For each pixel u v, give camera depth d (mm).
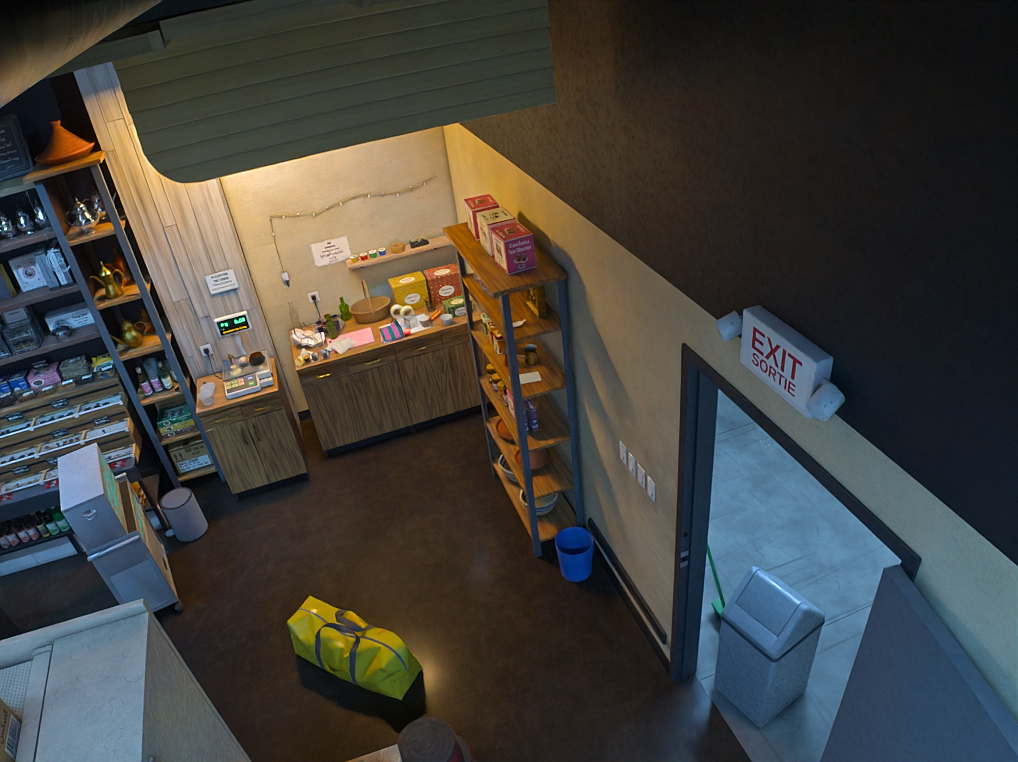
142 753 1881
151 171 4597
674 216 2504
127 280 5006
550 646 4198
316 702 4057
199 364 5412
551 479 4610
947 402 1547
